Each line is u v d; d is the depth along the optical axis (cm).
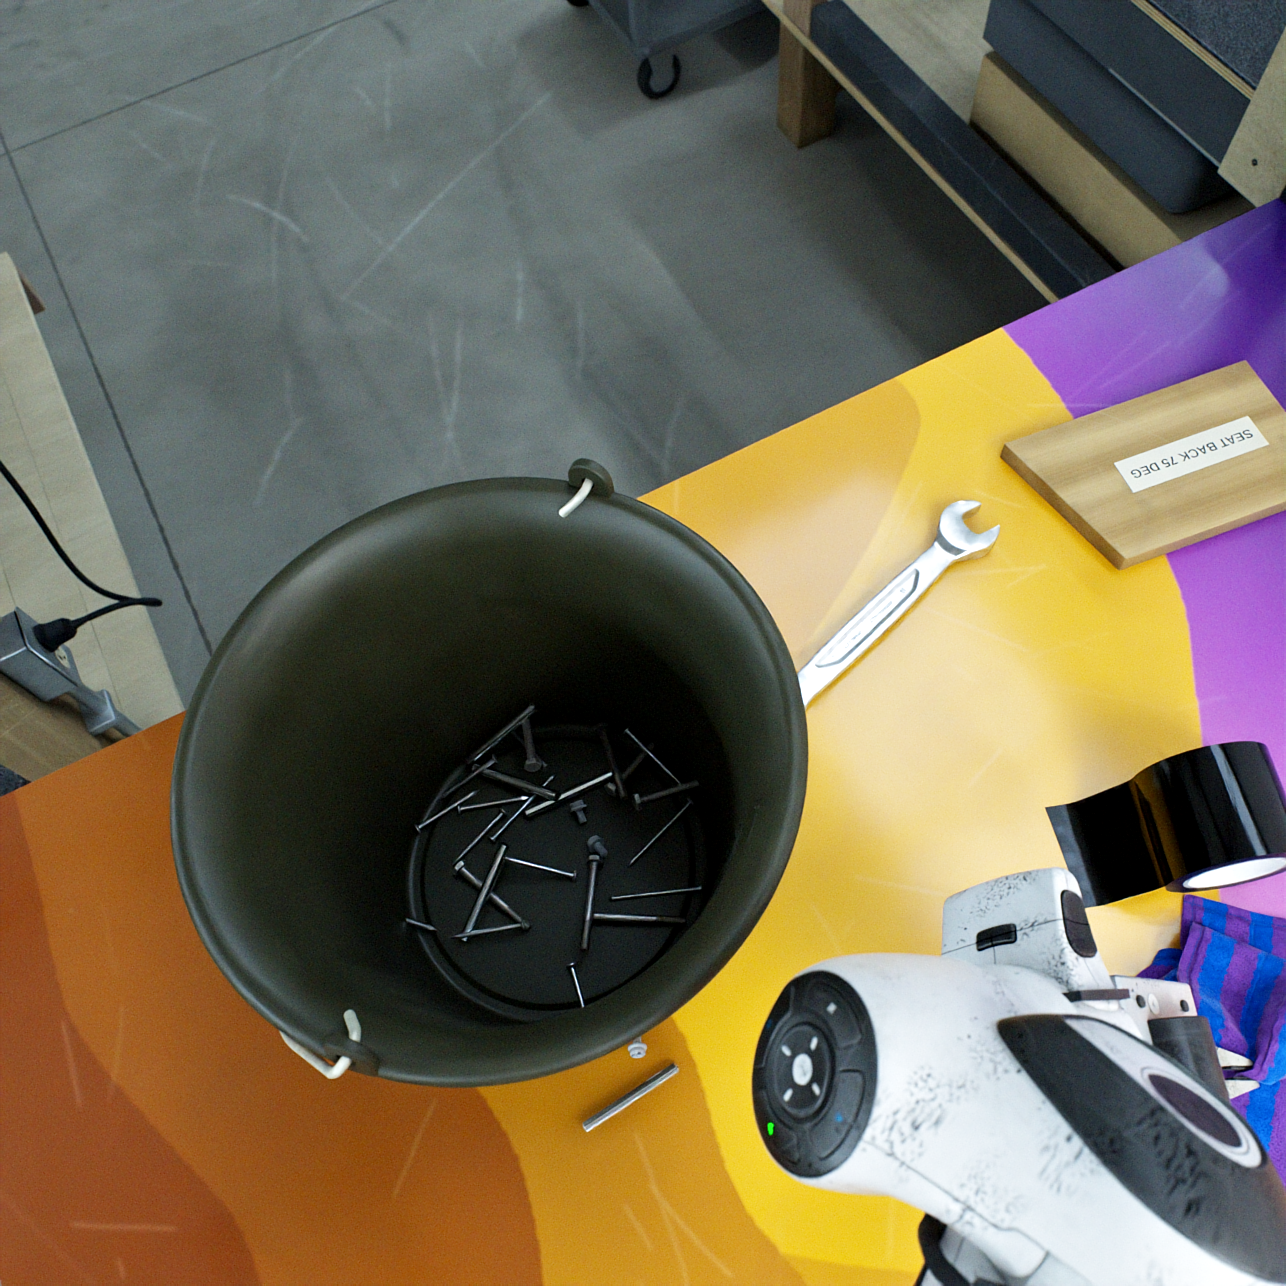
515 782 76.3
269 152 233.6
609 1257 65.1
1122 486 83.9
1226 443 85.0
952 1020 37.5
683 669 65.3
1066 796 75.6
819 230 215.4
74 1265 66.4
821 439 89.5
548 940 72.7
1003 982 43.6
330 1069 47.4
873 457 88.4
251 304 215.2
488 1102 69.1
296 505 194.1
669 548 58.8
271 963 50.7
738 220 217.7
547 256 216.4
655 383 201.4
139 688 152.9
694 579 58.4
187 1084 70.6
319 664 61.7
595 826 75.9
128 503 196.3
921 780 76.6
